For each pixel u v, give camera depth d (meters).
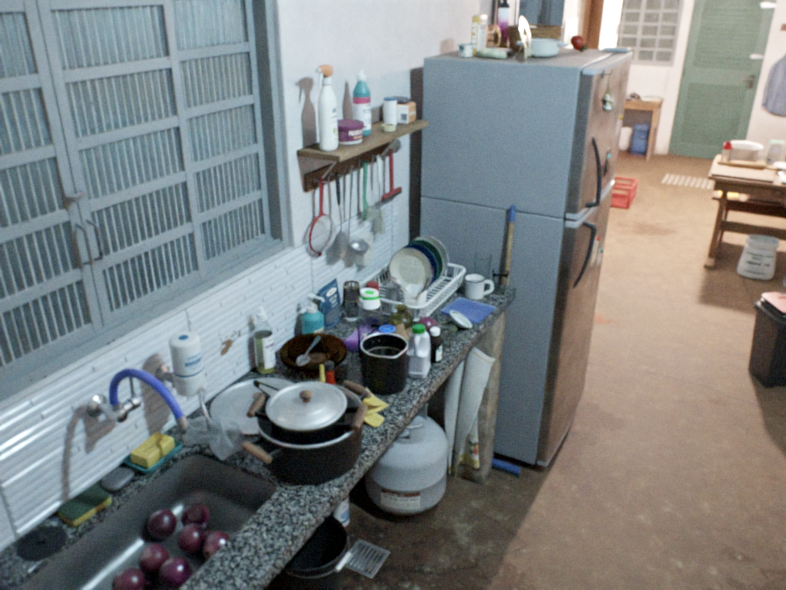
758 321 3.811
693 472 3.157
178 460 1.802
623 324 4.505
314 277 2.412
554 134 2.500
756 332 3.842
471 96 2.600
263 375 2.157
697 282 5.125
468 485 3.078
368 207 2.575
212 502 1.863
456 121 2.669
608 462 3.224
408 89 2.762
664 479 3.114
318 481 1.684
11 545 1.508
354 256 2.633
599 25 5.520
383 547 2.743
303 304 2.383
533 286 2.781
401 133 2.424
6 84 1.337
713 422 3.513
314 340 2.250
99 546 1.619
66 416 1.575
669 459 3.243
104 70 1.530
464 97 2.615
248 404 1.981
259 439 1.677
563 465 3.204
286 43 2.013
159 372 1.802
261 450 1.621
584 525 2.853
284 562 1.515
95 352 1.642
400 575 2.614
